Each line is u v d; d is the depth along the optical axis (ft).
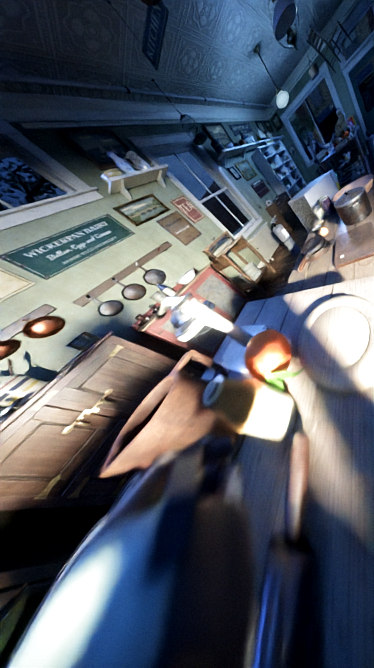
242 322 1.994
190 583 0.204
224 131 11.225
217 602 0.208
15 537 2.777
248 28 7.856
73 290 4.648
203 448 0.471
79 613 0.189
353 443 0.657
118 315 5.205
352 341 0.900
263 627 0.409
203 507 0.279
